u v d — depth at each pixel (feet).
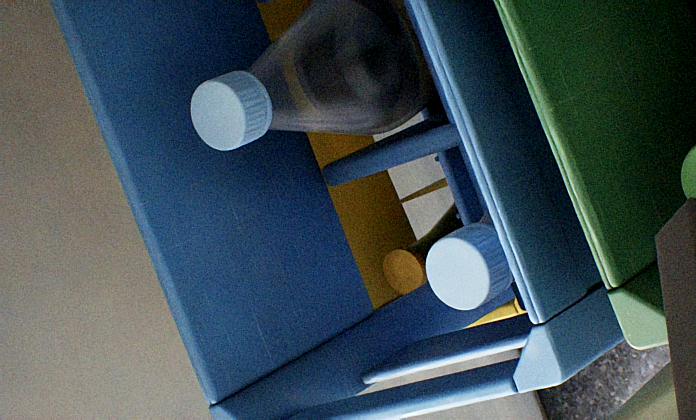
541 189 2.703
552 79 2.555
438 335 3.291
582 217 2.559
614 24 2.696
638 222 2.619
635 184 2.637
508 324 3.130
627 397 5.121
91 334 4.207
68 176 4.269
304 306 3.240
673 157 2.722
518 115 2.703
